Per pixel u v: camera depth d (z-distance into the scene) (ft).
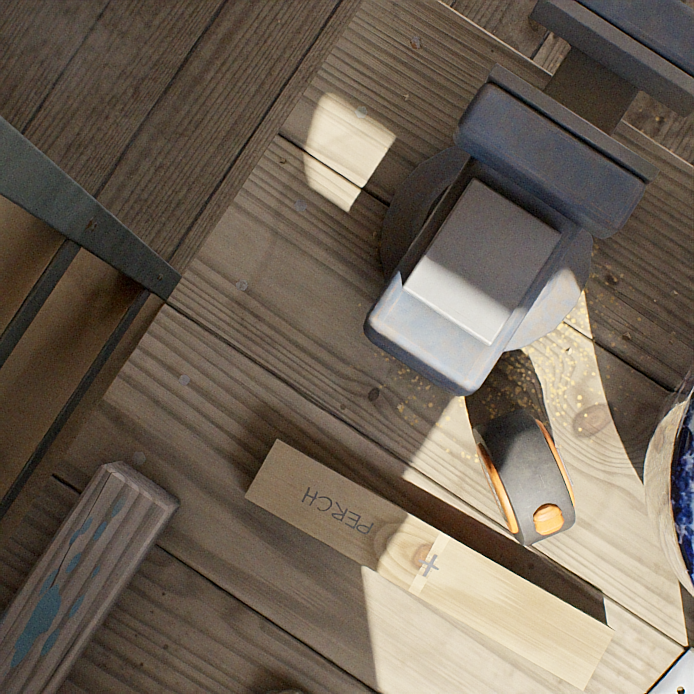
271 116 5.577
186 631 2.620
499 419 2.543
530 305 2.402
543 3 2.327
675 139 5.577
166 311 2.653
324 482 2.564
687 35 2.304
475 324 2.358
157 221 5.549
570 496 2.436
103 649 2.617
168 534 2.629
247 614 2.622
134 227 5.548
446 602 2.552
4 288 2.852
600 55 2.389
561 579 2.627
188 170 5.561
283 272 2.658
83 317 3.999
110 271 4.007
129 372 2.646
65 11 5.597
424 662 2.618
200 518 2.631
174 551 2.628
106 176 5.562
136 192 5.555
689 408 2.032
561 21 2.354
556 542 2.632
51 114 5.573
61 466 2.636
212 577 2.625
